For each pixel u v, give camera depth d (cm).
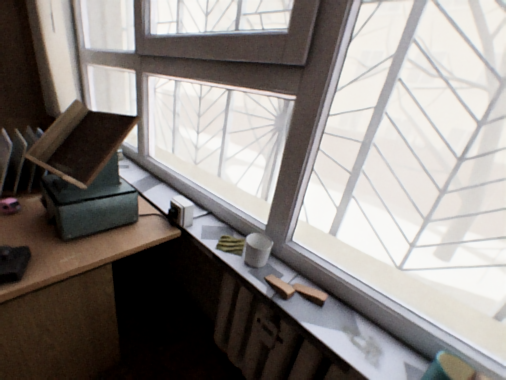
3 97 196.1
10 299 57.9
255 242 80.8
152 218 91.9
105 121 77.6
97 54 155.6
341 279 67.8
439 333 54.6
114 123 74.1
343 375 62.0
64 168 72.8
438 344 54.0
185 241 133.4
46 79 160.6
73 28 173.3
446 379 43.4
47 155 81.2
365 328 61.1
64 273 61.4
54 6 143.9
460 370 47.3
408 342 58.4
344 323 61.4
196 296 137.8
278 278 71.1
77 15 167.4
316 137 64.9
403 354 56.0
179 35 92.4
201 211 104.0
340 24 54.3
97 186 78.6
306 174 69.5
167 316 130.6
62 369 83.9
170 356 111.8
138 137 138.7
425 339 55.6
